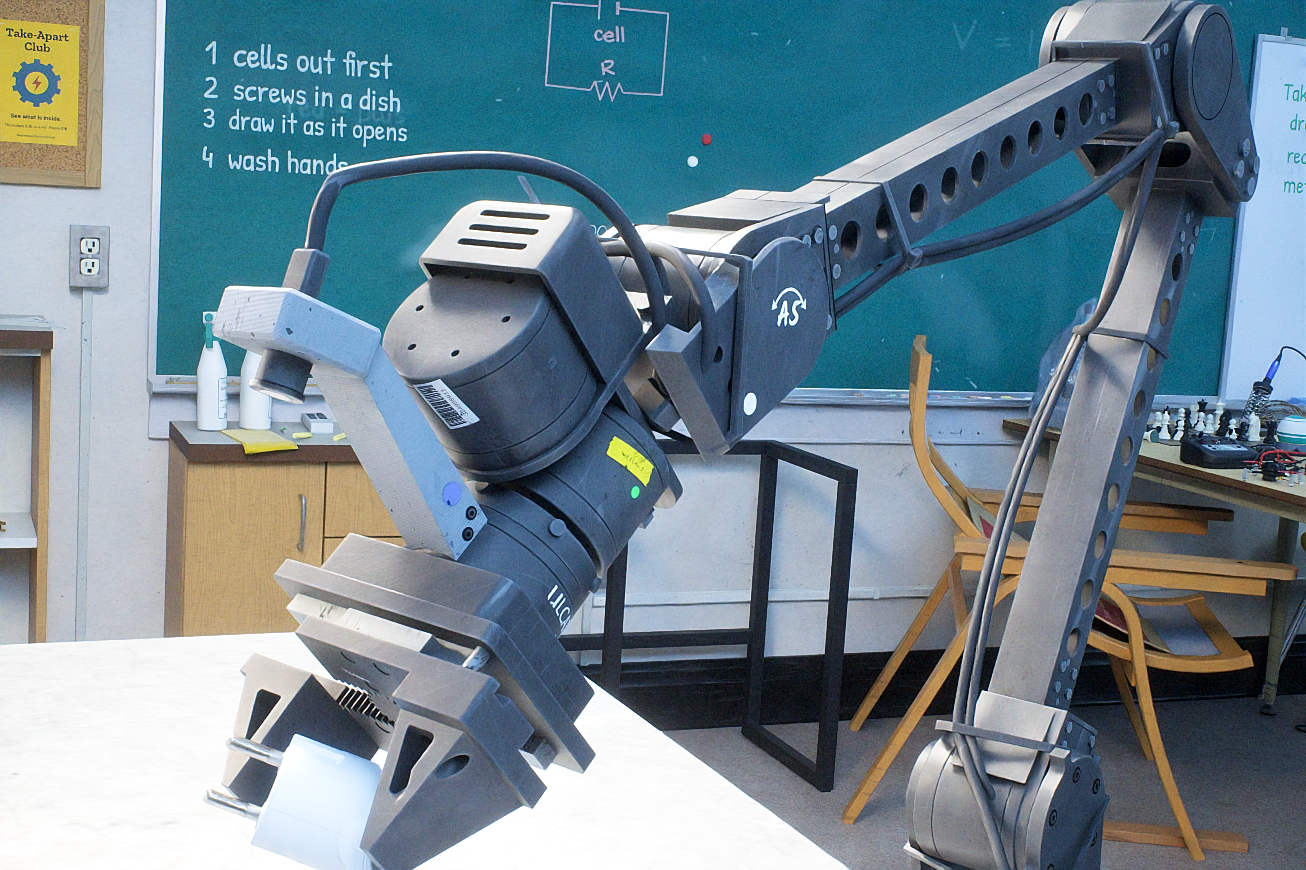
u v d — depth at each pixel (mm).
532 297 562
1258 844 3580
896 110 4073
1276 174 4471
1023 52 4173
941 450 4263
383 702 575
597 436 601
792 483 4129
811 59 3978
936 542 4295
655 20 3831
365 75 3621
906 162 757
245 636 1754
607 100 3817
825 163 4027
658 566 4034
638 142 3857
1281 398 4580
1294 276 4538
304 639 571
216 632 3394
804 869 1237
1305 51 4449
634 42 3821
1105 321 980
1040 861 880
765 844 1280
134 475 3581
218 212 3554
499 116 3736
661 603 4033
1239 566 3386
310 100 3589
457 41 3680
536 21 3735
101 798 1287
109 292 3512
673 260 609
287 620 3441
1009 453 4334
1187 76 898
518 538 580
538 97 3761
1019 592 951
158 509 3608
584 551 592
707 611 4096
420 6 3642
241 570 3394
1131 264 984
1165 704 4578
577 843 1258
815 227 669
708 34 3880
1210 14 909
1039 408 962
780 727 4167
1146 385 973
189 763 1374
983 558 3462
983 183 799
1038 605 943
